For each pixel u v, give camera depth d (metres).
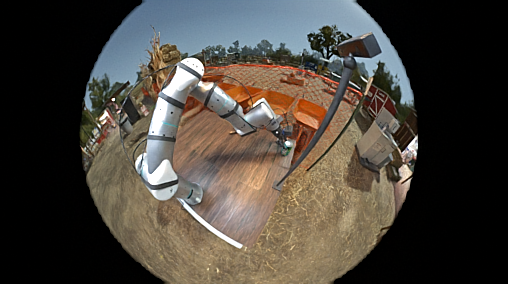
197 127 0.952
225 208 0.455
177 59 3.525
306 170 1.287
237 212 0.441
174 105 0.222
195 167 0.639
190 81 0.237
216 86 0.368
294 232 0.691
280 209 0.942
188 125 0.984
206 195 0.504
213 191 0.527
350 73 0.078
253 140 0.818
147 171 0.179
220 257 0.475
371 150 0.918
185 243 0.522
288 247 0.553
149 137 0.182
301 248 0.500
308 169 1.251
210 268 0.317
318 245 0.454
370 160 0.993
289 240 0.623
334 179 1.090
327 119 0.159
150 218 0.593
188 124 0.996
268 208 0.453
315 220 0.739
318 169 1.264
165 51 2.738
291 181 1.197
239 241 0.312
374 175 0.813
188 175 0.589
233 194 0.520
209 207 0.451
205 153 0.730
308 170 1.233
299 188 1.107
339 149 1.480
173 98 0.212
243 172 0.625
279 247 0.574
